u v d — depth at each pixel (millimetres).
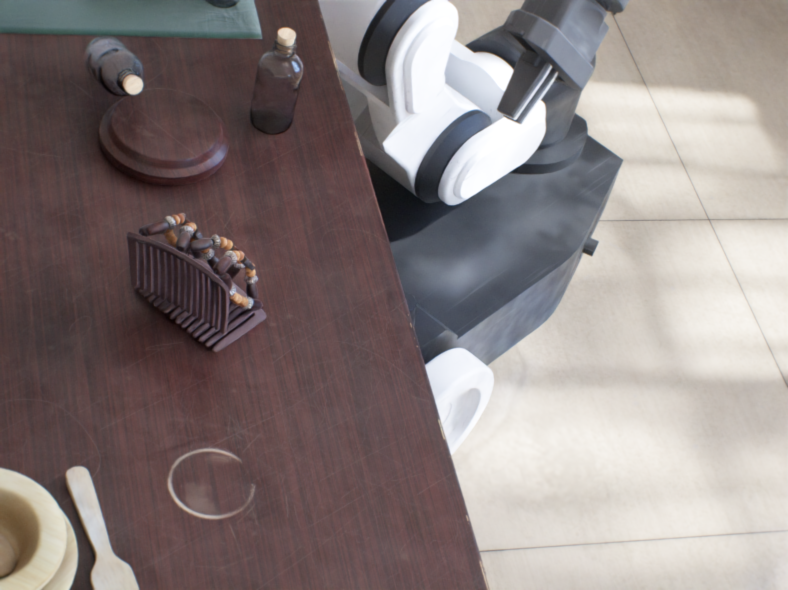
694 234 2725
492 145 2272
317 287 1421
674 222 2736
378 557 1243
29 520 1172
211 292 1320
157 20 1622
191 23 1629
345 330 1393
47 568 1141
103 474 1247
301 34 1652
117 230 1421
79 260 1389
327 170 1524
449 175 2246
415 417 1343
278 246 1445
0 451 1243
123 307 1363
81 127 1500
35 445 1253
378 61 1944
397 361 1381
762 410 2484
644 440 2398
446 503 1290
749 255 2716
